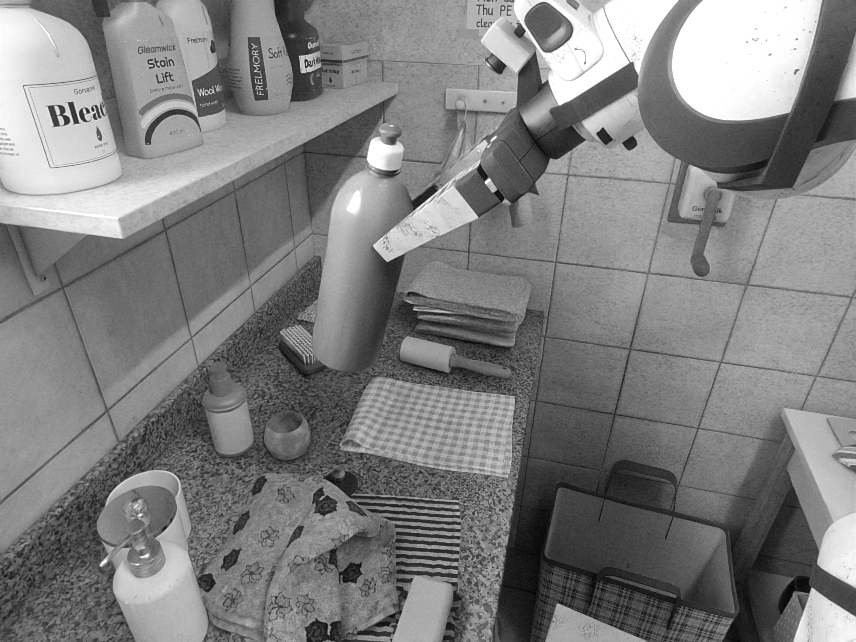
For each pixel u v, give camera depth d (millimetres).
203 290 987
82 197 518
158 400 911
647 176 1129
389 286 564
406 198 519
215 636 656
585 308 1306
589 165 1145
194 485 852
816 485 1085
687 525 1429
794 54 241
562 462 1554
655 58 282
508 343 1164
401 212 514
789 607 1297
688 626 1250
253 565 701
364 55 1112
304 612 639
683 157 288
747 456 1398
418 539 775
